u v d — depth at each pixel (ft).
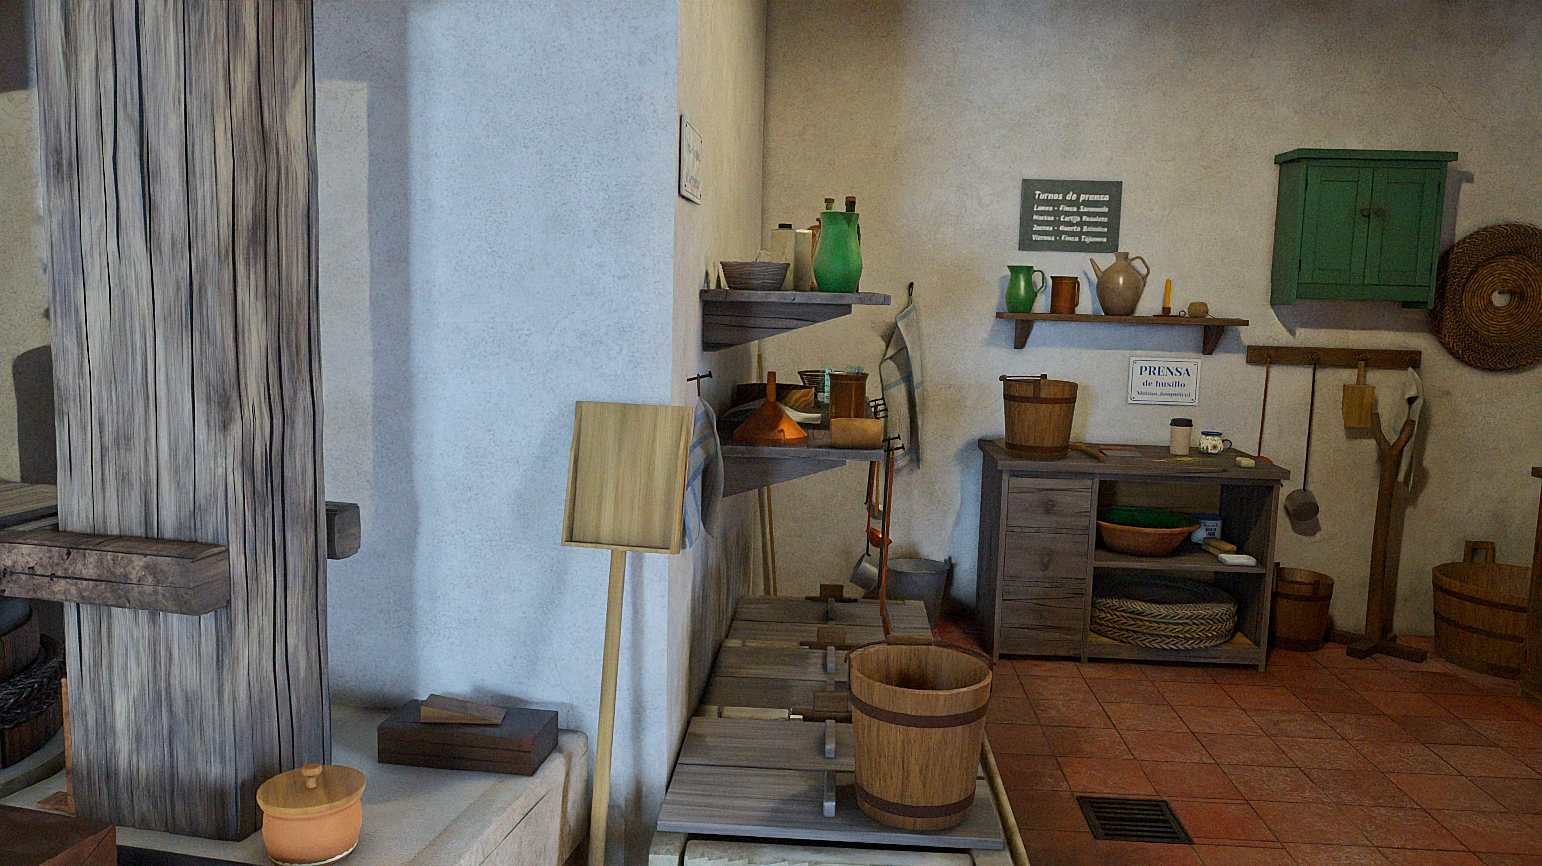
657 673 7.839
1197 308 15.410
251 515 6.252
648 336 7.576
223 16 5.840
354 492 8.154
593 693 7.953
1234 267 15.683
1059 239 15.711
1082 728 12.357
